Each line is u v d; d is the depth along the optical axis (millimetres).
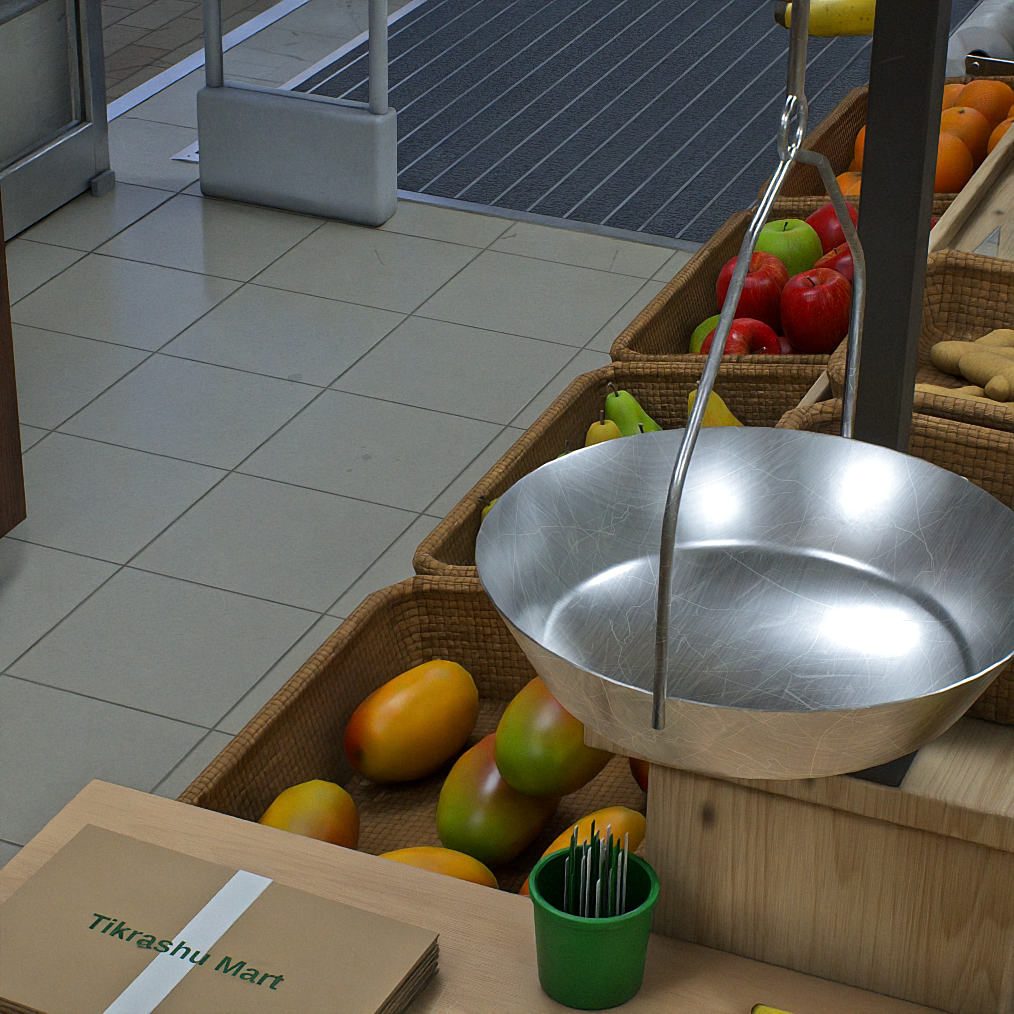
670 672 1276
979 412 1731
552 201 4669
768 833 1522
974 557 1286
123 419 3899
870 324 1357
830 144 3046
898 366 1361
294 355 4103
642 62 5341
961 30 3238
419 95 5145
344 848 1657
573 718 1808
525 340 4166
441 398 3978
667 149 4907
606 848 1508
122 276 4362
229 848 1654
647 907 1493
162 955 1511
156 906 1552
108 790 1708
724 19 5598
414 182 4739
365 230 4552
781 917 1546
